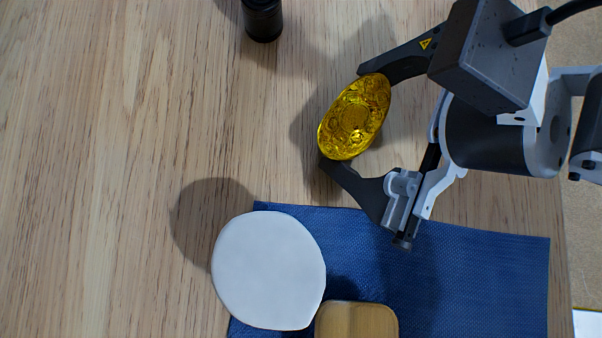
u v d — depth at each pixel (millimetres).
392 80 342
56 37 377
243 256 261
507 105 185
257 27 356
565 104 237
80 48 374
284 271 258
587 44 1239
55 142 353
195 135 358
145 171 349
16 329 317
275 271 258
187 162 352
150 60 373
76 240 334
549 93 215
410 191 255
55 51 373
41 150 351
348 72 376
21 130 355
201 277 330
